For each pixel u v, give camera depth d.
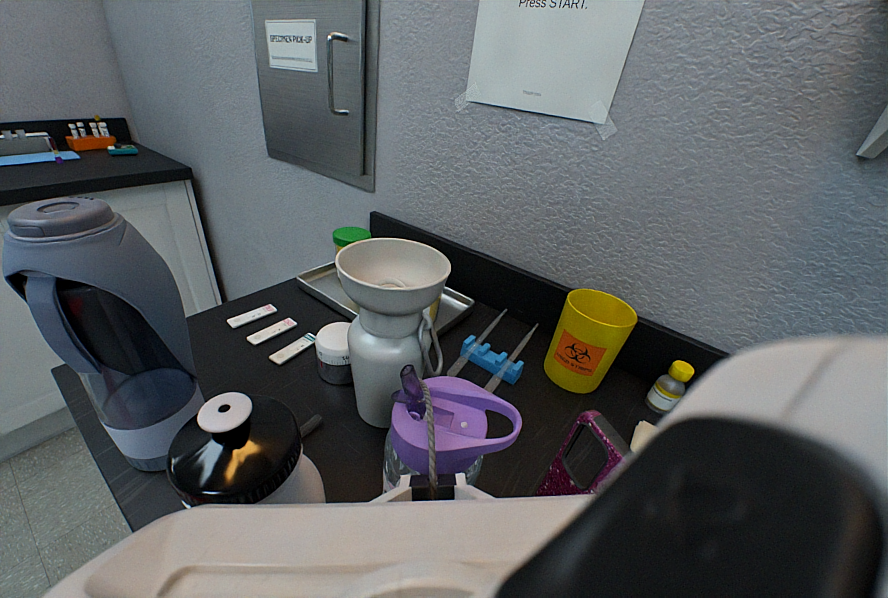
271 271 1.144
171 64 1.022
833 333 0.370
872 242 0.324
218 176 1.113
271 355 0.454
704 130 0.372
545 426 0.417
